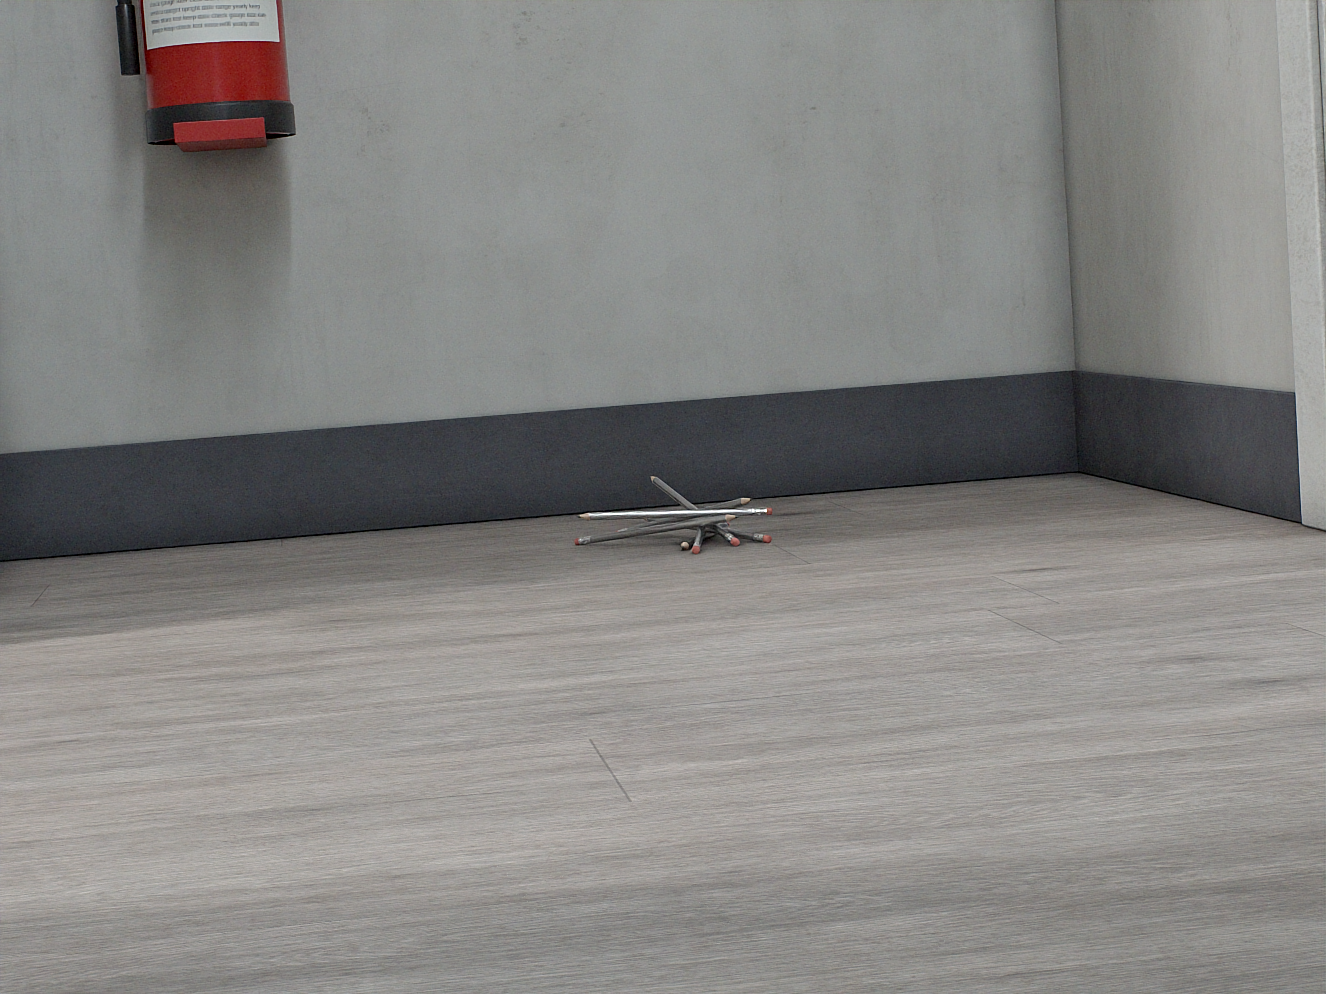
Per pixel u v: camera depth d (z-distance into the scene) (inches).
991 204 115.91
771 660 68.82
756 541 98.09
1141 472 108.14
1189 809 47.66
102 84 110.38
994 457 116.57
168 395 111.75
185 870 48.52
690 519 108.34
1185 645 66.44
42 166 110.31
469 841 49.28
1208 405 99.45
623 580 88.80
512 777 55.28
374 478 112.96
